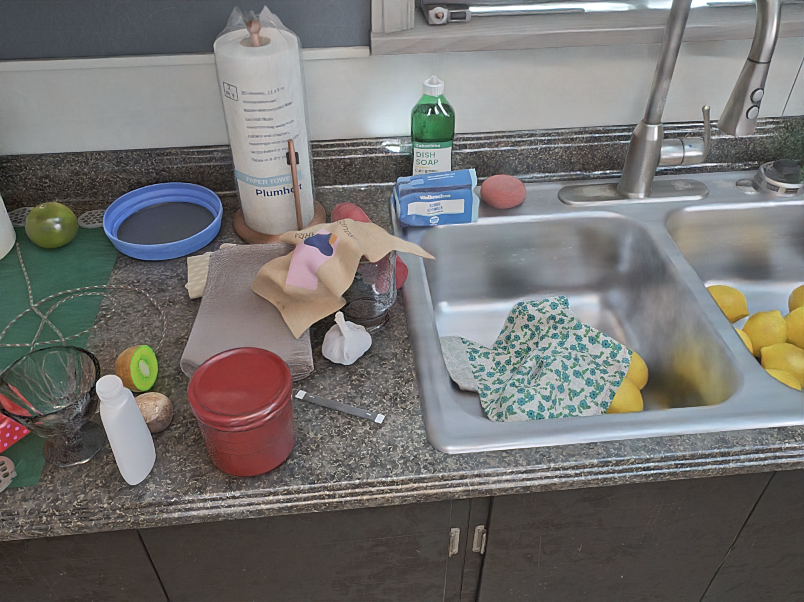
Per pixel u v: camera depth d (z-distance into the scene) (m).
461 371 1.108
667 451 0.777
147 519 0.736
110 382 0.677
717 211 1.162
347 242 0.836
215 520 0.750
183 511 0.740
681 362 1.007
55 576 0.834
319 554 0.863
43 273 1.023
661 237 1.086
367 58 1.079
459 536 0.888
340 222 0.878
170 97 1.088
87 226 1.106
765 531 0.939
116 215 1.111
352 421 0.811
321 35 1.055
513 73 1.120
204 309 0.905
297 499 0.747
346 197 1.183
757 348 1.114
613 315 1.203
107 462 0.768
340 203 1.168
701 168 1.249
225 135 1.138
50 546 0.793
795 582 1.050
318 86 1.101
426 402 0.826
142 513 0.735
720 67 1.150
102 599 0.879
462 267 1.179
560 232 1.155
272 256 0.944
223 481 0.749
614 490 0.837
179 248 1.035
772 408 0.821
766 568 1.011
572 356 1.035
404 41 1.035
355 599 0.947
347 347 0.853
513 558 0.919
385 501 0.759
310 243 0.850
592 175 1.233
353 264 0.826
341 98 1.117
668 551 0.949
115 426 0.687
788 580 1.043
